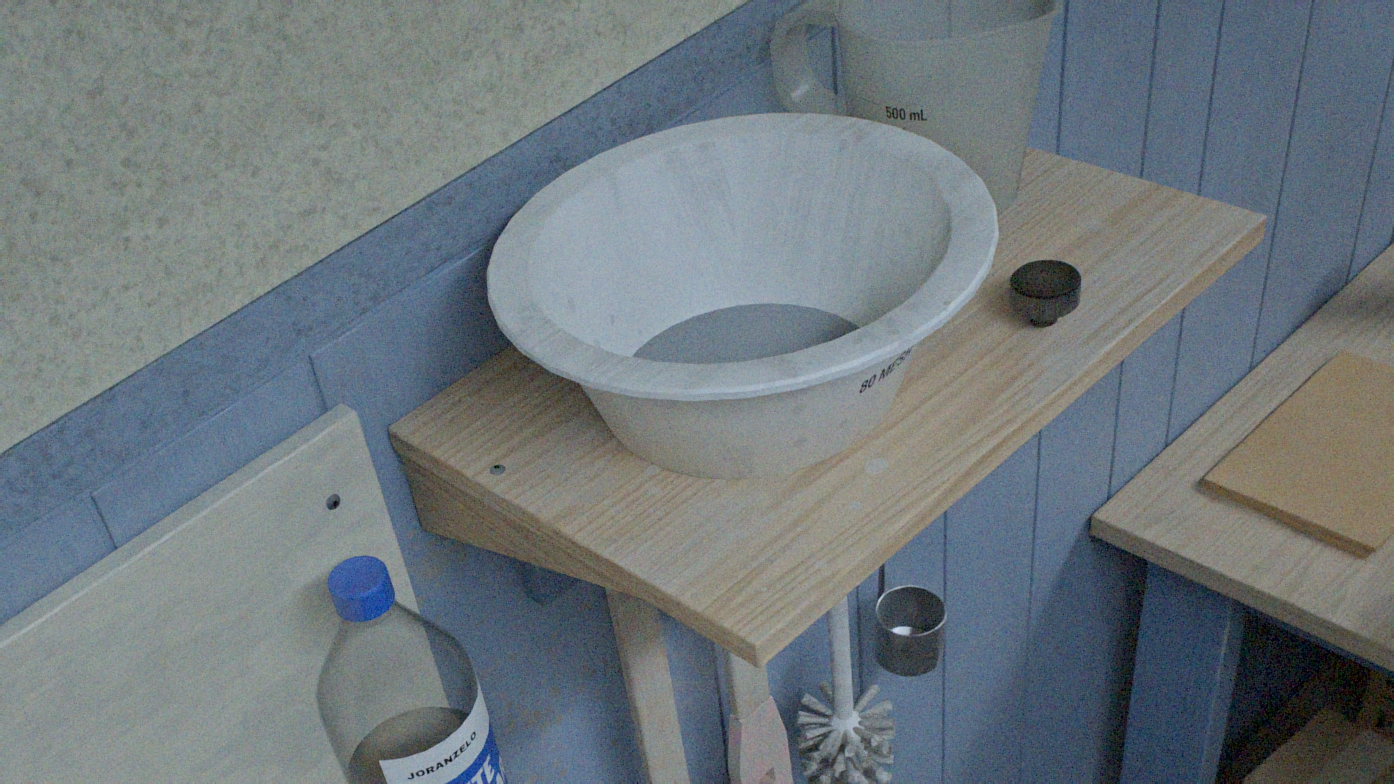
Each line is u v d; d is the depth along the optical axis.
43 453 0.704
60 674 0.744
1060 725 1.673
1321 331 1.607
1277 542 1.411
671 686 1.027
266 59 0.692
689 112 0.889
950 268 0.692
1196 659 1.542
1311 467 1.454
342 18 0.708
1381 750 1.776
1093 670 1.667
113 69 0.647
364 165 0.752
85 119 0.648
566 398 0.822
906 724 1.420
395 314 0.805
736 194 0.824
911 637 1.174
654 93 0.860
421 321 0.819
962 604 1.389
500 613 0.967
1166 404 1.493
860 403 0.721
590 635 1.040
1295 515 1.415
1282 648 2.085
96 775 0.786
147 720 0.793
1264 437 1.493
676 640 1.110
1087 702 1.700
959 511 1.309
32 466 0.703
